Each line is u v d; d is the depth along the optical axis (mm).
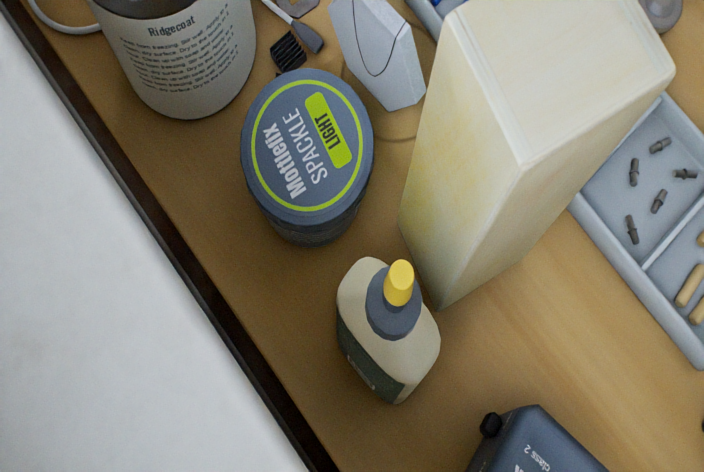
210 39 409
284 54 481
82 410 188
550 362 436
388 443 422
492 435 378
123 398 189
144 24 375
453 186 320
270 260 451
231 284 447
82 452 185
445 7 498
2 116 210
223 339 1185
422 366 333
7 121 210
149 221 1240
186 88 437
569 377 434
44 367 191
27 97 212
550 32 258
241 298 444
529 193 283
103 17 385
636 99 252
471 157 285
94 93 481
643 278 429
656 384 433
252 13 500
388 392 383
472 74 254
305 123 408
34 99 212
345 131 407
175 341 193
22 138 209
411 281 270
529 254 455
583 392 432
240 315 442
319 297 445
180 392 190
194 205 461
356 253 453
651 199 461
